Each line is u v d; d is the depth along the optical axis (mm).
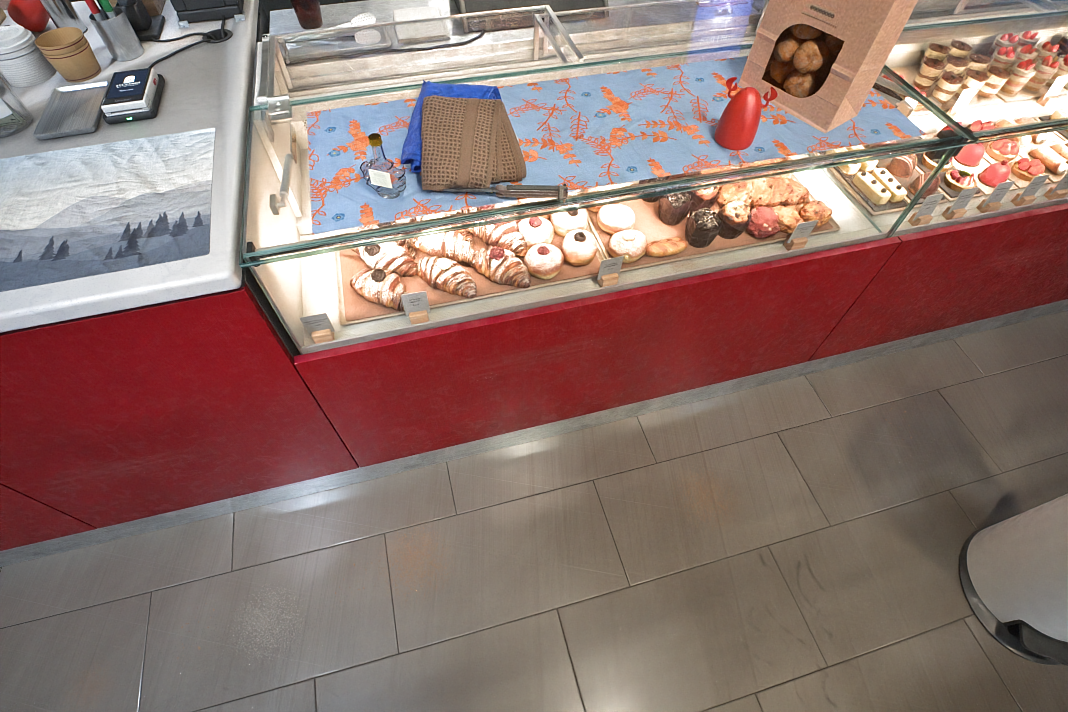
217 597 1342
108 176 926
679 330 1297
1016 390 1728
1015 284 1607
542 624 1319
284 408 1128
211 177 927
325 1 2511
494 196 885
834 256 1213
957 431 1639
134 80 1046
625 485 1528
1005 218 1292
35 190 903
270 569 1383
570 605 1345
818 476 1550
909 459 1583
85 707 1202
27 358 834
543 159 944
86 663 1252
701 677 1257
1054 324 1890
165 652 1269
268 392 1069
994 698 1235
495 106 905
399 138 975
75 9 1209
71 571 1370
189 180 922
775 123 1021
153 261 810
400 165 930
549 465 1560
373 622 1316
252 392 1055
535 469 1552
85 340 836
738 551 1425
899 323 1610
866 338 1635
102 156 959
